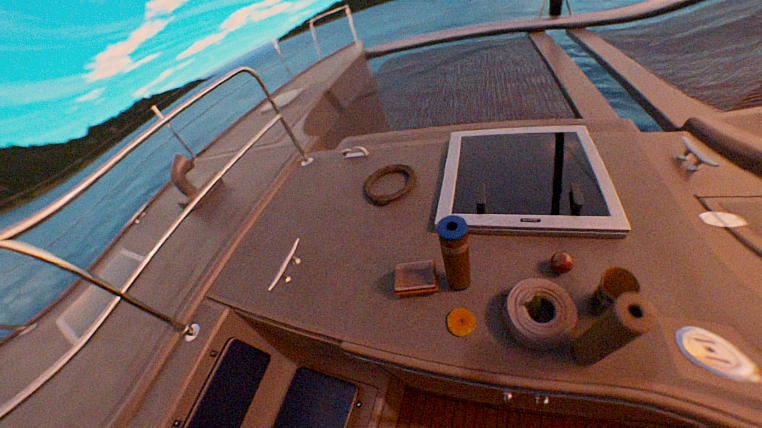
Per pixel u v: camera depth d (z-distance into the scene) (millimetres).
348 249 911
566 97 1662
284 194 1303
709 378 371
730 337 397
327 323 735
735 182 589
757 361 373
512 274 664
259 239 1111
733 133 876
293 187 1322
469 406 1177
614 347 353
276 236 1087
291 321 776
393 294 738
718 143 891
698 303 441
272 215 1207
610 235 619
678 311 446
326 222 1048
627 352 439
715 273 465
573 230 654
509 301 569
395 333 657
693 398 362
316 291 827
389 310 708
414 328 651
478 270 706
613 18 2377
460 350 579
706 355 386
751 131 858
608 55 1898
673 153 725
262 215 1237
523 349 532
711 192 590
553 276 620
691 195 605
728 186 587
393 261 818
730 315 415
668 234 561
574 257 632
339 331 707
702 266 482
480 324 605
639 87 1437
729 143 859
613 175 759
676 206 601
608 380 422
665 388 379
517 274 659
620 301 323
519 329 519
